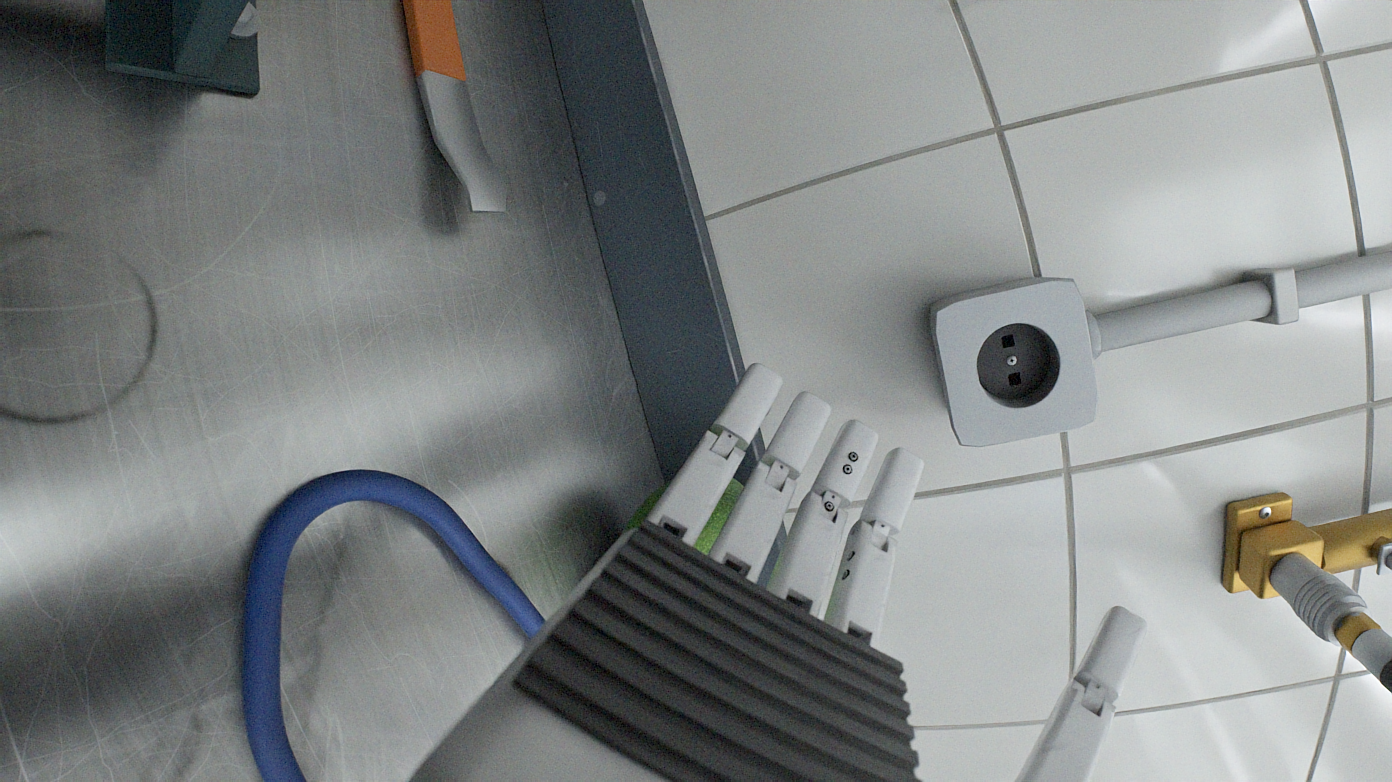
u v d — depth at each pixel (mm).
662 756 61
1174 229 205
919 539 297
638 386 327
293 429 135
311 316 146
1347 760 187
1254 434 204
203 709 90
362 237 168
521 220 255
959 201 250
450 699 161
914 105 248
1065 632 268
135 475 90
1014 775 298
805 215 286
